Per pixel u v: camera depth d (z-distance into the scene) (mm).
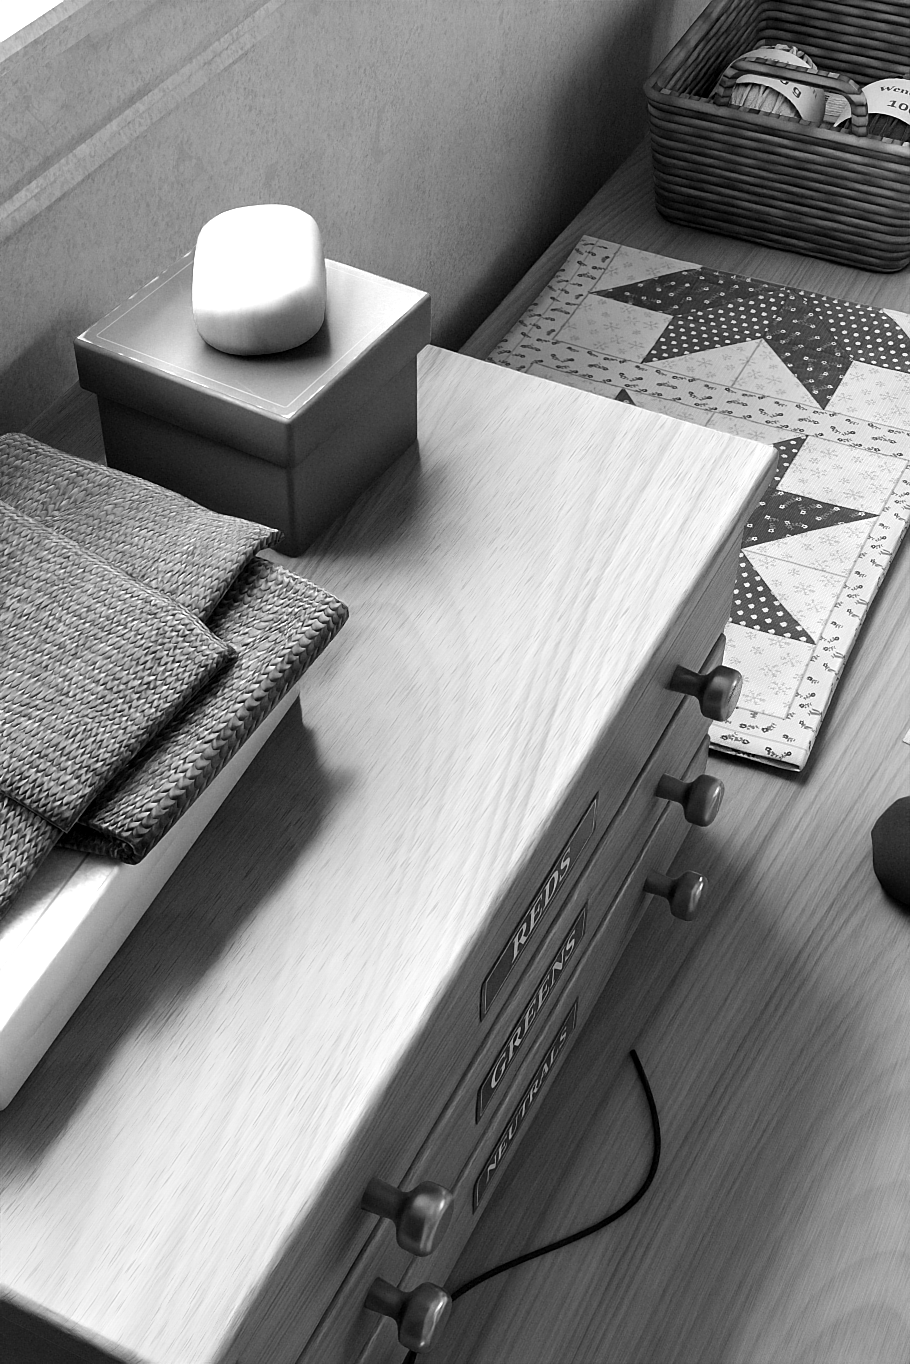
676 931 885
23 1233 515
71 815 549
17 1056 529
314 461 702
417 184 1172
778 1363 734
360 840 618
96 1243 513
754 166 1277
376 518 738
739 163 1280
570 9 1310
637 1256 765
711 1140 805
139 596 609
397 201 1153
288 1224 518
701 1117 813
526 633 692
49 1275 506
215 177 947
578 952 754
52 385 874
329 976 578
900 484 1116
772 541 1078
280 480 695
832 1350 738
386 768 641
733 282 1271
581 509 744
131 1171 529
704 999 858
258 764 642
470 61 1185
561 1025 771
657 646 690
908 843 884
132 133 849
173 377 686
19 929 540
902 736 980
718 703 735
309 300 683
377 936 590
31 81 766
